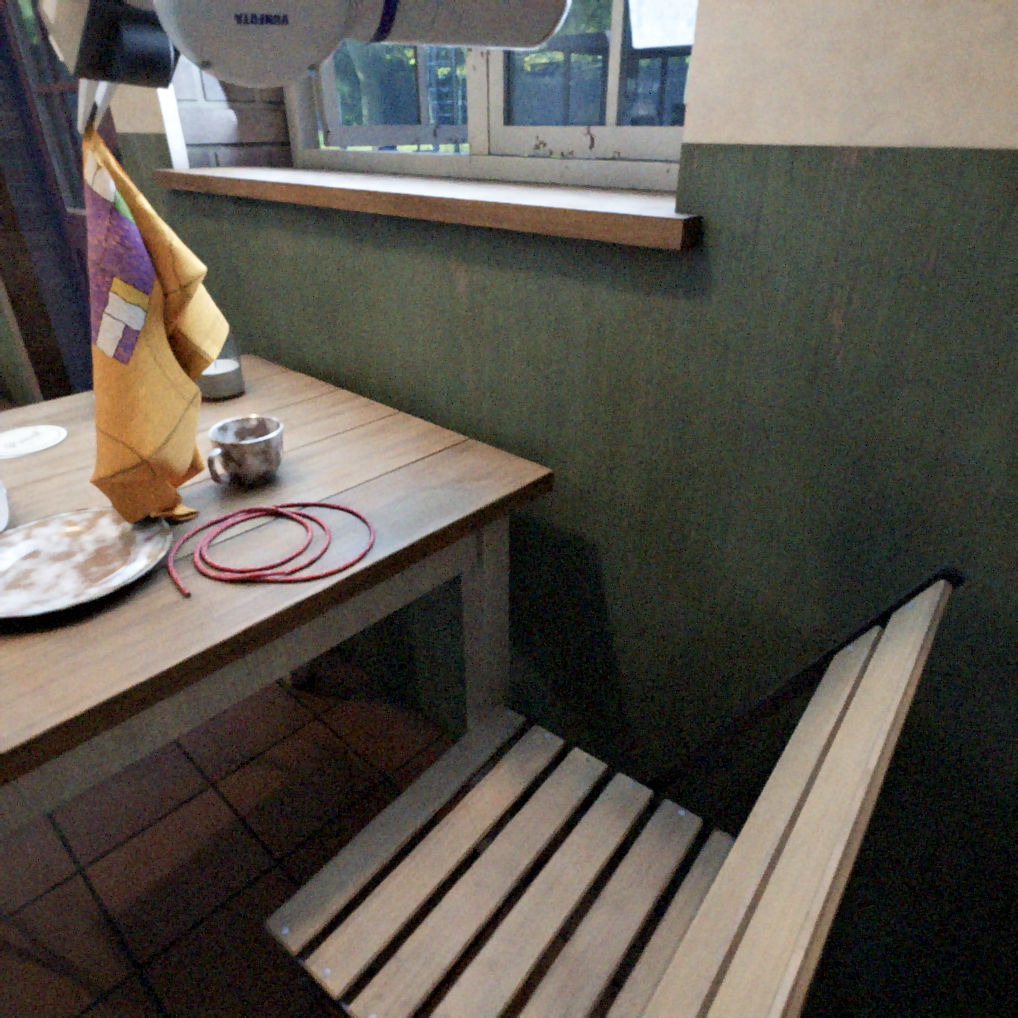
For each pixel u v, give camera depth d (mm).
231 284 1406
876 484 674
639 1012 612
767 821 434
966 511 628
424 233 974
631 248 762
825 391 675
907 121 556
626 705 1043
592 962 648
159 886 1180
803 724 529
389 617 1458
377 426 1011
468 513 787
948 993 831
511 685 1236
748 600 824
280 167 1554
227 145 1464
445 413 1086
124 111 1456
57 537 724
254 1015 1009
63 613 627
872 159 580
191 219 1422
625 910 691
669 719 990
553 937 670
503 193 913
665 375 791
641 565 920
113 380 634
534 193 912
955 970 813
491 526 891
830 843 343
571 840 758
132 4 482
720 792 973
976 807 723
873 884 849
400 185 1032
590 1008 615
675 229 685
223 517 770
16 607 610
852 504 697
